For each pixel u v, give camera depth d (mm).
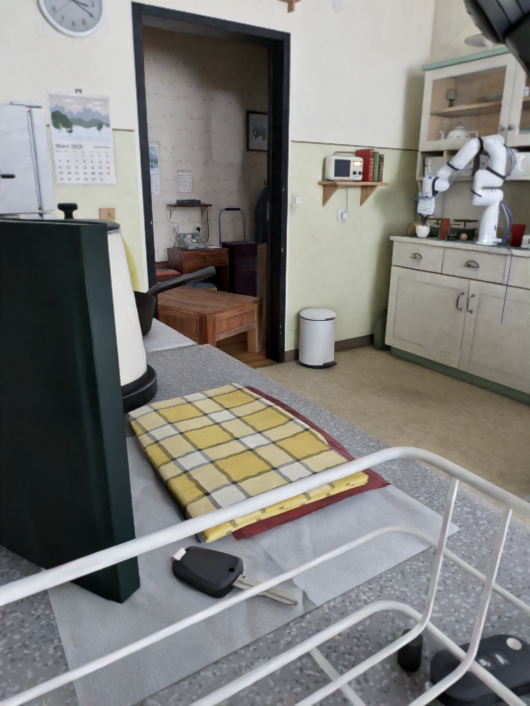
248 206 5018
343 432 561
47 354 283
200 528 211
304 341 3408
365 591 338
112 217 2635
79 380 276
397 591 338
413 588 340
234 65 4542
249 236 5119
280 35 2864
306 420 554
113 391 286
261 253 5252
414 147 3676
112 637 299
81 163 2489
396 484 462
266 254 3782
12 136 1749
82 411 282
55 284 263
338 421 587
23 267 271
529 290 2712
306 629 308
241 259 4790
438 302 3247
